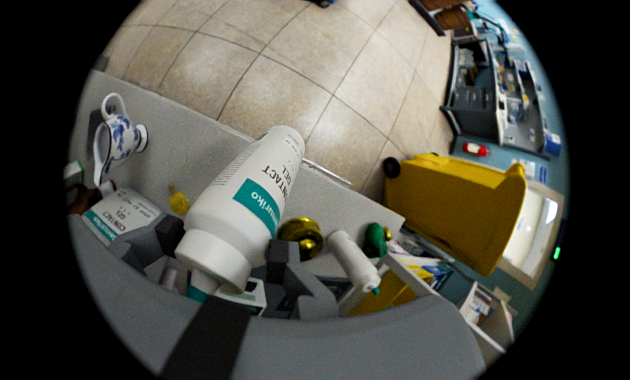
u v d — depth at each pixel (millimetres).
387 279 507
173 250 55
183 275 271
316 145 1237
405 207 1338
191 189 243
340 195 353
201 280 51
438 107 1621
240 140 256
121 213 118
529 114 552
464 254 713
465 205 753
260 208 81
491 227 537
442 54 1439
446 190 903
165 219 57
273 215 89
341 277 439
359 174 1442
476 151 1406
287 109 1087
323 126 1212
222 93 891
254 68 911
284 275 64
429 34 1267
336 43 1025
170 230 54
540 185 451
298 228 303
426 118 1577
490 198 554
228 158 256
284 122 1108
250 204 77
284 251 69
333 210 358
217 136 239
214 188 75
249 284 283
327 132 1236
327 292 51
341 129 1267
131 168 174
